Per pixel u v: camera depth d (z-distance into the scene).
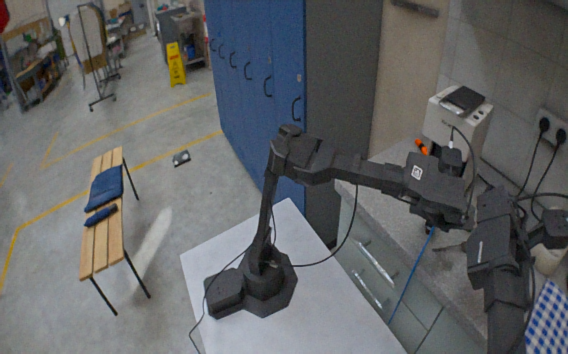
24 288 1.449
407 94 1.159
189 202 2.180
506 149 0.772
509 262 0.224
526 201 0.699
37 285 1.493
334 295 0.738
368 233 0.800
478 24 0.742
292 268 0.802
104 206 1.484
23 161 2.972
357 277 0.850
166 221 2.025
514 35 0.632
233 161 2.581
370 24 1.129
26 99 4.756
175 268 1.702
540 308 0.433
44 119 4.173
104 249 1.234
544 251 0.490
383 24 1.157
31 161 2.937
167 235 1.918
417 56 1.044
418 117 1.138
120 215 1.424
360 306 0.706
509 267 0.224
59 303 1.419
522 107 0.677
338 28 1.044
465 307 0.492
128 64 6.131
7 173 2.763
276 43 1.182
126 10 11.399
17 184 2.523
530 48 0.593
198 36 5.173
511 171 0.771
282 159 0.462
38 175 2.638
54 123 3.891
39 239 1.844
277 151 0.463
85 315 1.389
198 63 5.233
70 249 1.786
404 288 0.646
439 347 0.610
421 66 1.041
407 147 0.951
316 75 1.088
